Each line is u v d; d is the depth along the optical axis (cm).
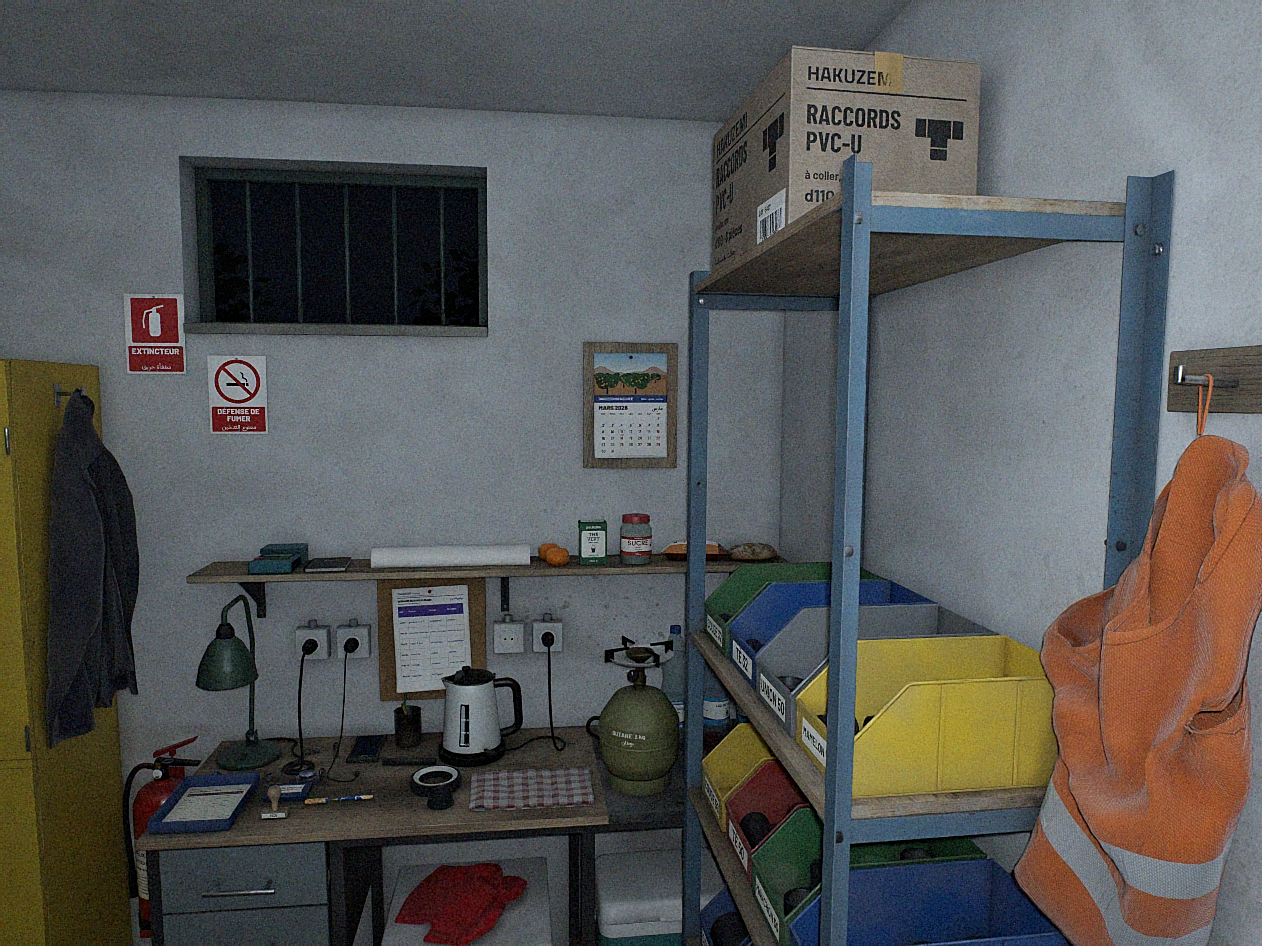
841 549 97.4
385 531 233.8
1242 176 88.7
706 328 178.4
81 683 197.8
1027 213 99.5
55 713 191.4
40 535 191.5
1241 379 86.9
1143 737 89.2
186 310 222.6
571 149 230.6
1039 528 124.6
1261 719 87.0
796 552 233.7
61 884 198.2
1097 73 110.9
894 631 145.6
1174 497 89.8
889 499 175.1
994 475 136.3
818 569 184.4
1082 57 113.8
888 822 104.7
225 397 224.3
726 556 235.8
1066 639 109.7
